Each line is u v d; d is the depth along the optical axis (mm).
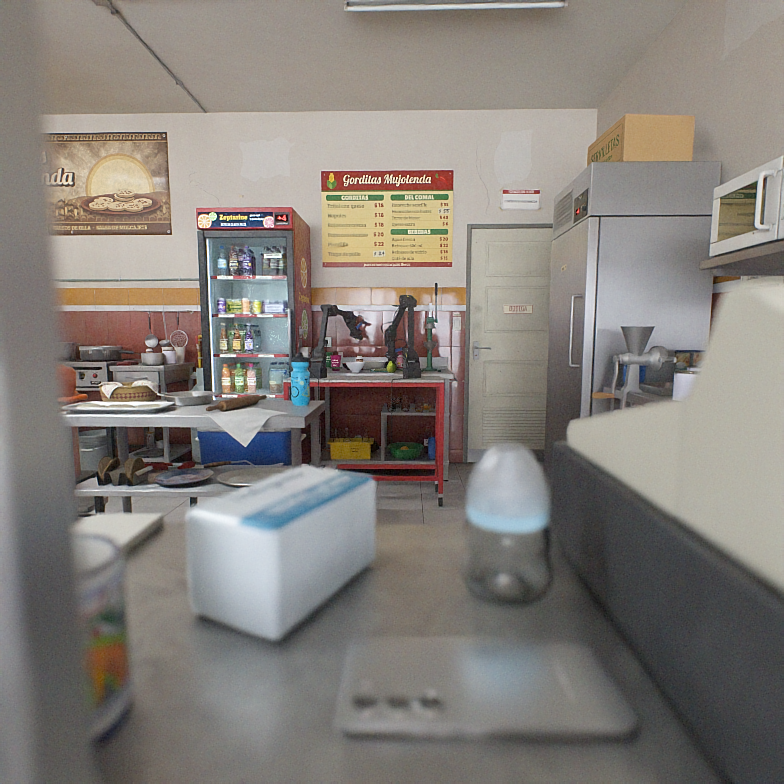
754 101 2208
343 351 4320
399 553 482
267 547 329
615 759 247
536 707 271
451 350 4295
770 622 206
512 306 4235
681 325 2471
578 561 436
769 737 206
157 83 3650
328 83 3651
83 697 135
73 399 1887
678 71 2833
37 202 118
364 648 322
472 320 4264
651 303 2463
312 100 3916
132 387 1897
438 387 3484
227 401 1789
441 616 374
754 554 227
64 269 4309
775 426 214
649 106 3174
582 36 3072
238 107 4036
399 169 4142
